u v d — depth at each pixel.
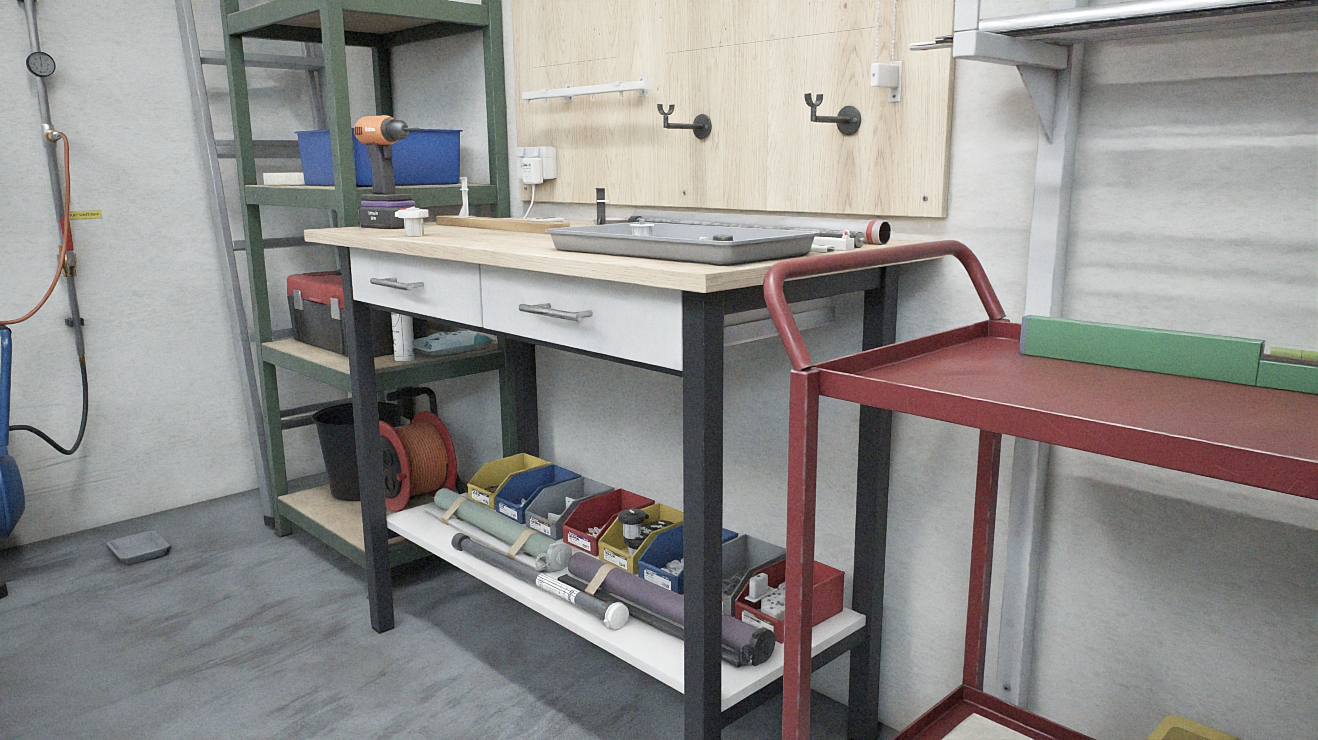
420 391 2.459
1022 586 1.442
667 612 1.569
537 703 1.807
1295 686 1.225
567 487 2.067
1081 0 1.259
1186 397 0.991
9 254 2.466
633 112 1.931
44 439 2.347
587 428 2.246
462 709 1.790
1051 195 1.315
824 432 1.725
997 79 1.385
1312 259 1.138
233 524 2.720
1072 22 1.094
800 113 1.628
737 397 1.871
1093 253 1.324
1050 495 1.427
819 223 1.517
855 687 1.648
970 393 1.016
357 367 1.944
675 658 1.471
